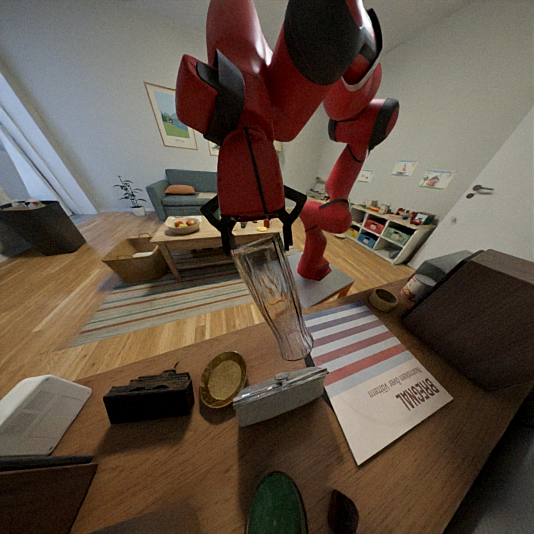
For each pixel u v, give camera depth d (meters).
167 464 0.243
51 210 1.408
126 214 2.618
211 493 0.225
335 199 0.541
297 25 0.155
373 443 0.277
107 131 2.136
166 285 1.290
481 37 1.310
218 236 1.216
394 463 0.264
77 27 1.646
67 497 0.194
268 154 0.191
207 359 0.374
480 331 0.352
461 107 1.470
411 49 1.748
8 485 0.150
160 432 0.270
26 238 1.342
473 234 1.402
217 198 0.212
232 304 1.182
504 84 1.243
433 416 0.321
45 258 1.454
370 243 2.207
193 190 2.471
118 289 1.207
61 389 0.257
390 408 0.321
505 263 0.345
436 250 1.666
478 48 1.332
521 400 0.360
